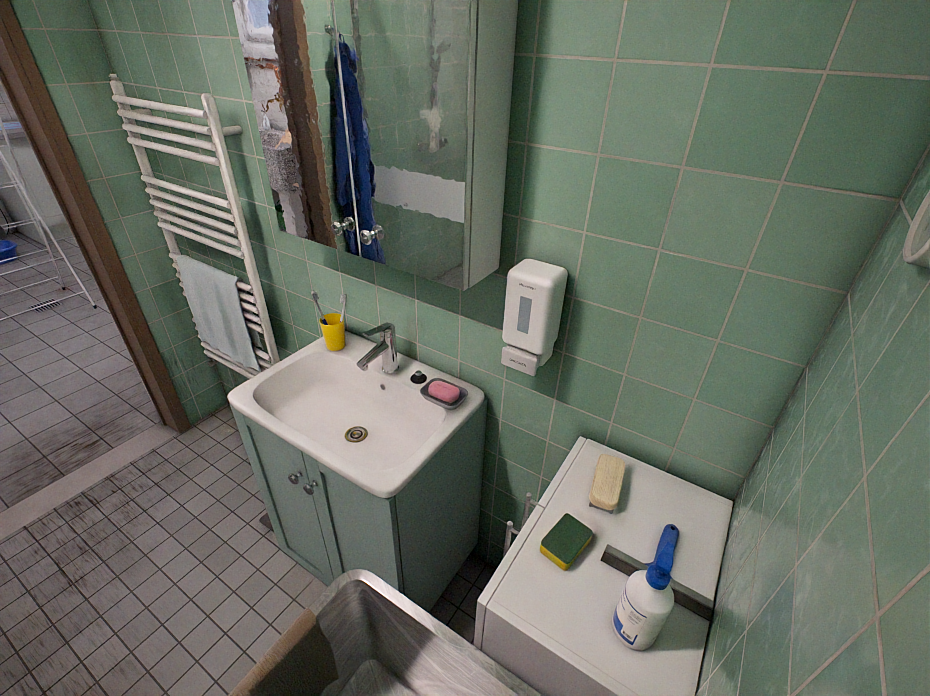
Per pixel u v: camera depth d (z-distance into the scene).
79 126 1.586
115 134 1.678
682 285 0.885
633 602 0.716
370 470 1.067
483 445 1.433
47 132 1.514
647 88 0.768
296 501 1.384
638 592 0.715
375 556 1.247
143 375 2.152
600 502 0.968
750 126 0.717
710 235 0.819
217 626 1.560
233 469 2.109
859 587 0.366
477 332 1.237
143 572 1.705
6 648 1.488
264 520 1.848
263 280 1.706
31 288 3.454
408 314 1.355
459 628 1.576
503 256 1.079
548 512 0.986
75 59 1.522
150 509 1.925
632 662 0.754
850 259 0.725
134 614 1.584
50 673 1.435
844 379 0.600
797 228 0.744
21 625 1.545
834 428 0.566
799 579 0.492
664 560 0.684
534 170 0.940
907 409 0.400
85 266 3.785
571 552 0.877
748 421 0.939
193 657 1.482
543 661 0.797
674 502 1.016
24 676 1.426
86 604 1.606
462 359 1.318
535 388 1.216
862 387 0.526
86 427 2.299
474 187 0.889
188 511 1.922
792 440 0.739
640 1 0.719
